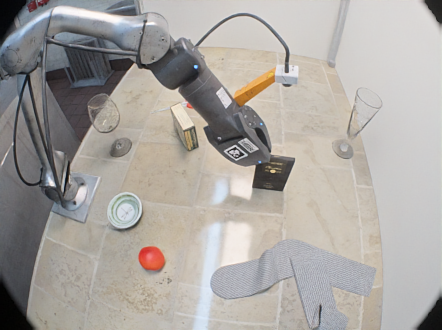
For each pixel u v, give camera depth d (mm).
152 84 836
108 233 500
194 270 458
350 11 673
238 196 563
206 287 436
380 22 474
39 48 239
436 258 246
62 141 1034
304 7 766
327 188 571
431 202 303
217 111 373
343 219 517
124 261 462
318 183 580
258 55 956
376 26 503
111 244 484
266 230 511
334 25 800
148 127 700
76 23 216
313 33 861
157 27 256
